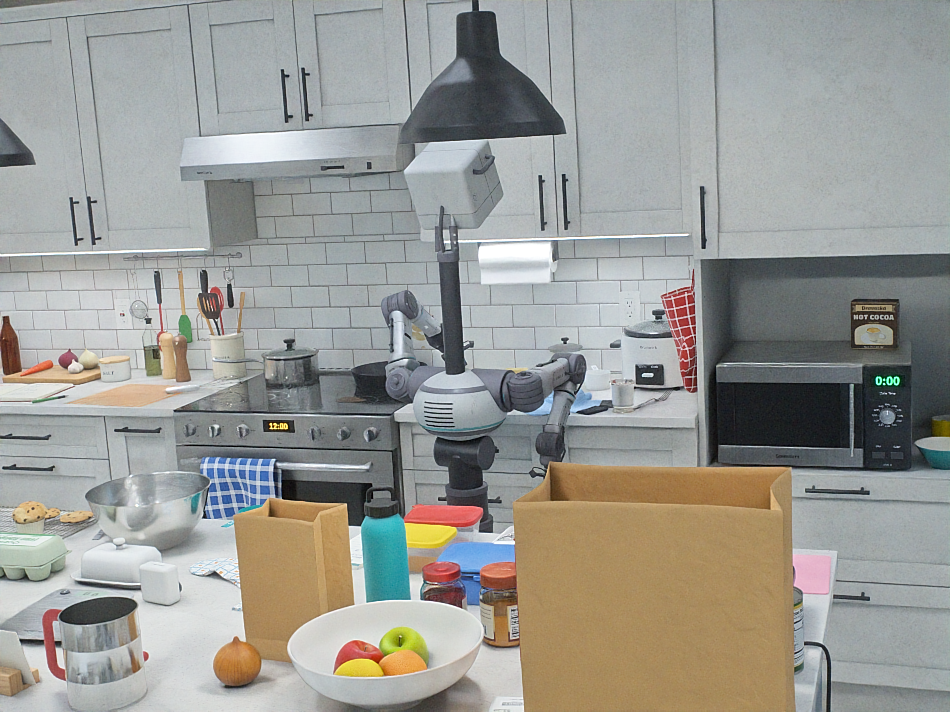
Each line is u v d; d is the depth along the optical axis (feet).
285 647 6.603
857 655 11.524
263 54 13.329
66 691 6.397
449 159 10.408
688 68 11.015
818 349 12.027
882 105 10.582
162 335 14.923
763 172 10.998
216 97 13.581
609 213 12.416
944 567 11.099
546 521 5.129
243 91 13.485
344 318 14.751
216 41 13.479
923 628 11.284
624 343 12.827
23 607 7.635
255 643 6.663
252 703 6.131
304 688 6.265
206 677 6.465
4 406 13.999
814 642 6.383
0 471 14.313
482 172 10.362
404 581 6.828
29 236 14.693
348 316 14.730
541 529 5.137
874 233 10.769
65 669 6.176
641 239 13.436
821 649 6.371
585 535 5.107
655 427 11.717
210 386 14.385
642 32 12.012
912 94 10.491
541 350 14.035
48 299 16.056
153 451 13.616
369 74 12.986
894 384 11.090
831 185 10.834
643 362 12.647
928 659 11.321
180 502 8.401
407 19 12.717
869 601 11.371
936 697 11.549
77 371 15.317
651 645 5.104
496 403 10.644
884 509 11.200
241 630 7.066
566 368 11.120
